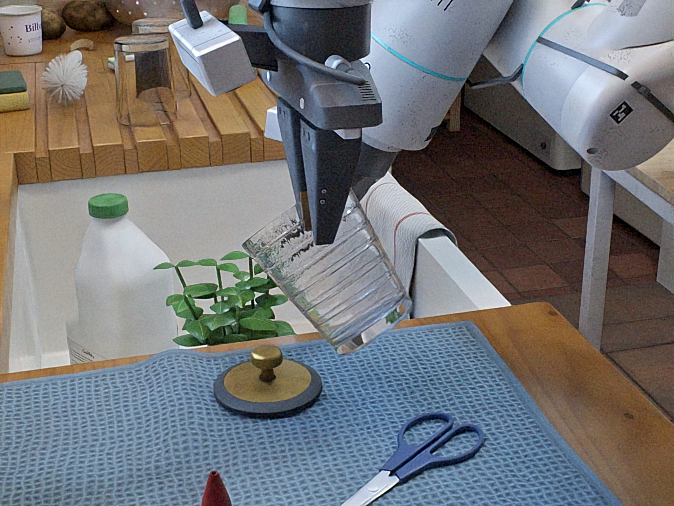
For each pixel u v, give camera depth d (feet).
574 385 2.316
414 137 2.858
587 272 4.919
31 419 2.204
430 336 2.515
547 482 1.971
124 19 5.622
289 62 1.940
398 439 2.086
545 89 2.663
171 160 4.100
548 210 11.086
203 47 1.784
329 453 2.073
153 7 5.489
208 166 4.170
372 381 2.325
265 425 2.166
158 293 3.666
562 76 2.605
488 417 2.183
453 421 2.169
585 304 4.976
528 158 12.682
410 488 1.962
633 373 7.945
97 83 4.871
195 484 1.986
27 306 3.886
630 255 9.975
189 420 2.155
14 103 4.437
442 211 11.108
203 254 4.301
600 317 4.988
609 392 2.286
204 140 4.103
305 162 1.986
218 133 4.173
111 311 3.587
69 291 4.214
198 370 2.351
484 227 10.688
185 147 4.095
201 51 1.768
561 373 2.365
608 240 4.832
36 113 4.490
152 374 2.345
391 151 2.940
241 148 4.153
